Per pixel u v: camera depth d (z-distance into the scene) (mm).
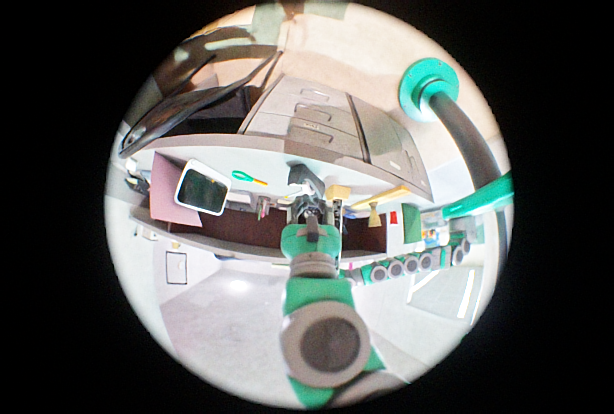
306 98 401
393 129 536
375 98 548
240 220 822
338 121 401
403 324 867
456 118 188
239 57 280
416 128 654
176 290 1178
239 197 664
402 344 643
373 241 889
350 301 77
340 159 317
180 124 299
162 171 193
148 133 64
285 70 429
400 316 998
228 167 332
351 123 425
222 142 233
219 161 293
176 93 158
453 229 305
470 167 192
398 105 532
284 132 313
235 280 3206
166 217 168
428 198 470
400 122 669
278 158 292
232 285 2746
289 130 308
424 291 2088
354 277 397
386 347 772
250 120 300
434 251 301
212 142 225
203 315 1094
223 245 570
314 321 55
